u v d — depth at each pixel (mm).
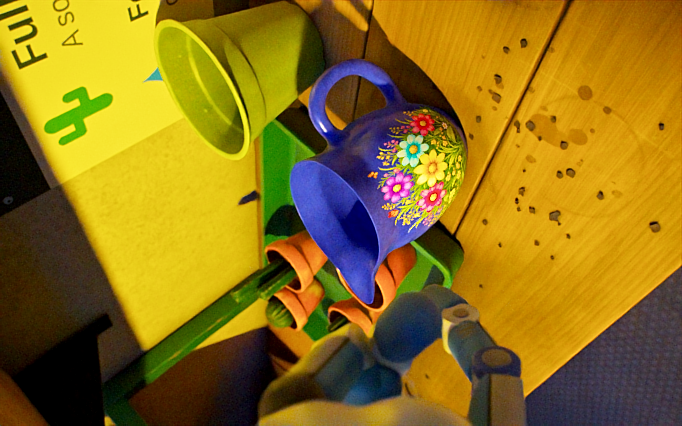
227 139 524
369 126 407
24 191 506
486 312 571
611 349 1804
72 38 443
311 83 523
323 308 864
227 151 513
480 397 198
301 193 448
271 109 484
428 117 421
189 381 1100
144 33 489
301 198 450
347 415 147
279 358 1196
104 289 698
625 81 337
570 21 339
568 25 341
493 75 399
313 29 498
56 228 571
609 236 410
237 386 1344
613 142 365
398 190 394
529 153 417
